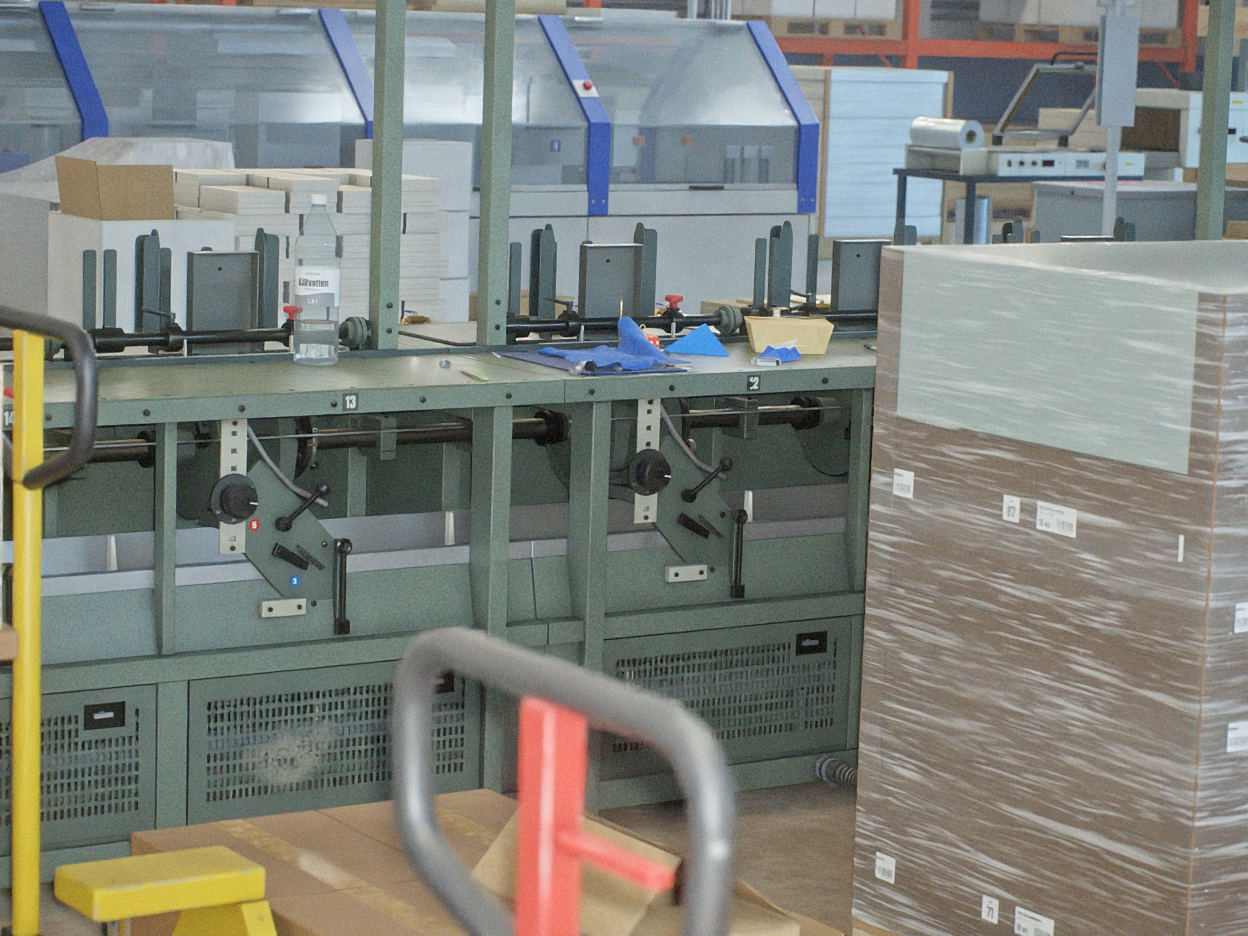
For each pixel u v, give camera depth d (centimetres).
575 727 200.5
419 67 1317.1
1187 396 464.3
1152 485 471.9
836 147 2029.0
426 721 215.5
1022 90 1751.0
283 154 1281.7
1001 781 504.6
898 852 527.7
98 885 409.3
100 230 777.3
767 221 1364.7
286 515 591.9
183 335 615.3
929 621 517.7
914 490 519.2
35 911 408.5
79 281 789.0
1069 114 2159.1
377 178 634.6
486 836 465.0
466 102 1286.0
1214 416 459.2
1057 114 2169.2
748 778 652.4
